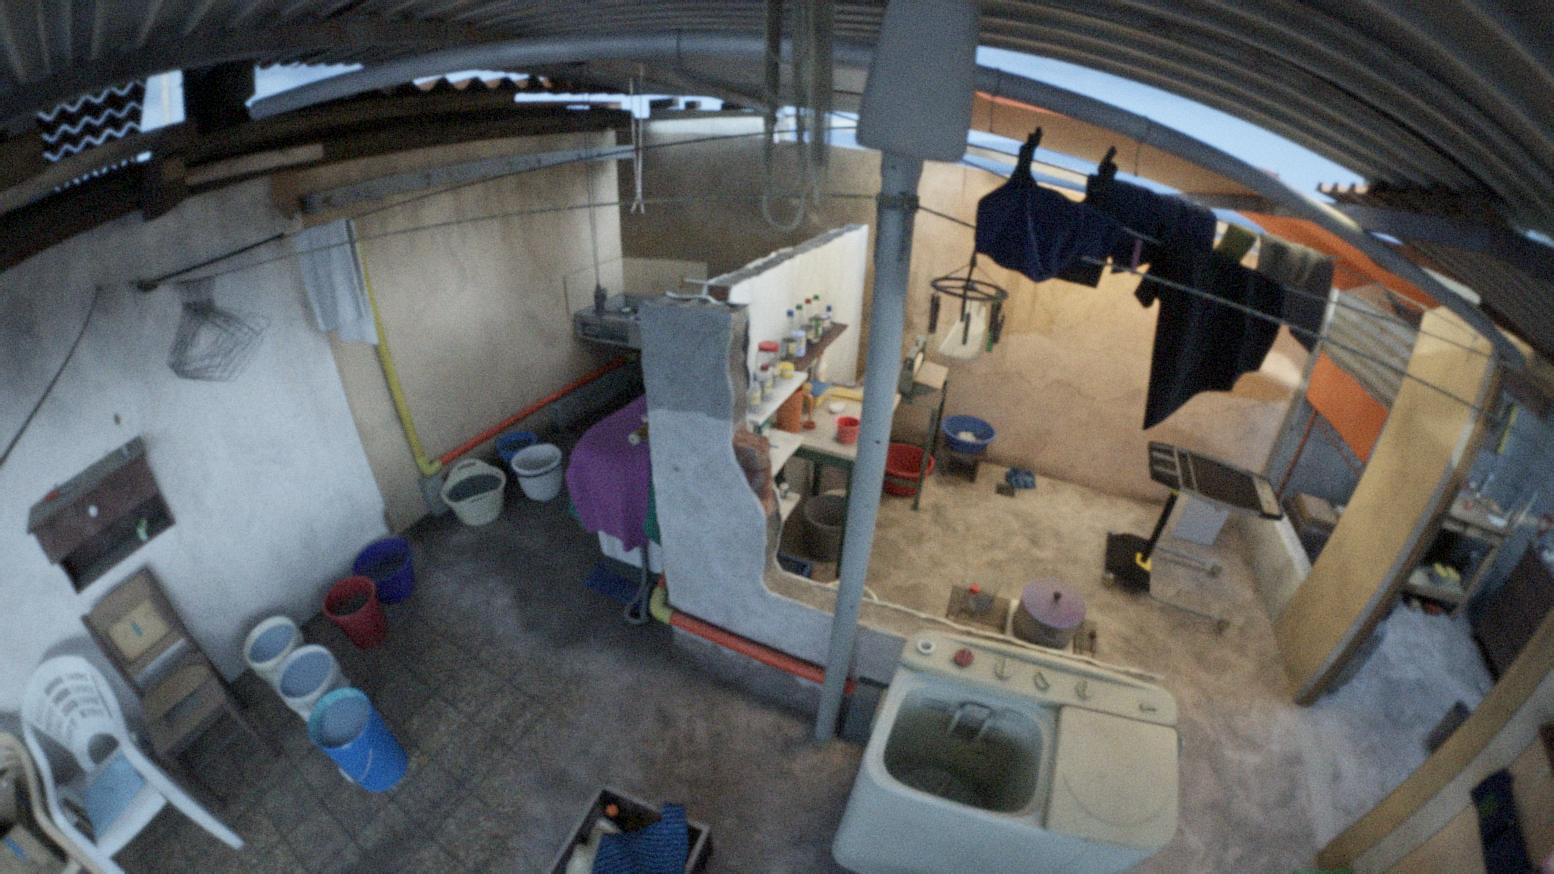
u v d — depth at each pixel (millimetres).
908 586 2743
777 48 462
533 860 1474
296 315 2003
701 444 1768
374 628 2181
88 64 337
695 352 1615
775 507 1885
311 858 1241
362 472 2528
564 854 1340
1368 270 1177
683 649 2377
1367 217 752
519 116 2571
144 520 1366
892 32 458
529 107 3102
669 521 2015
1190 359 880
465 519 3043
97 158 623
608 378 4485
